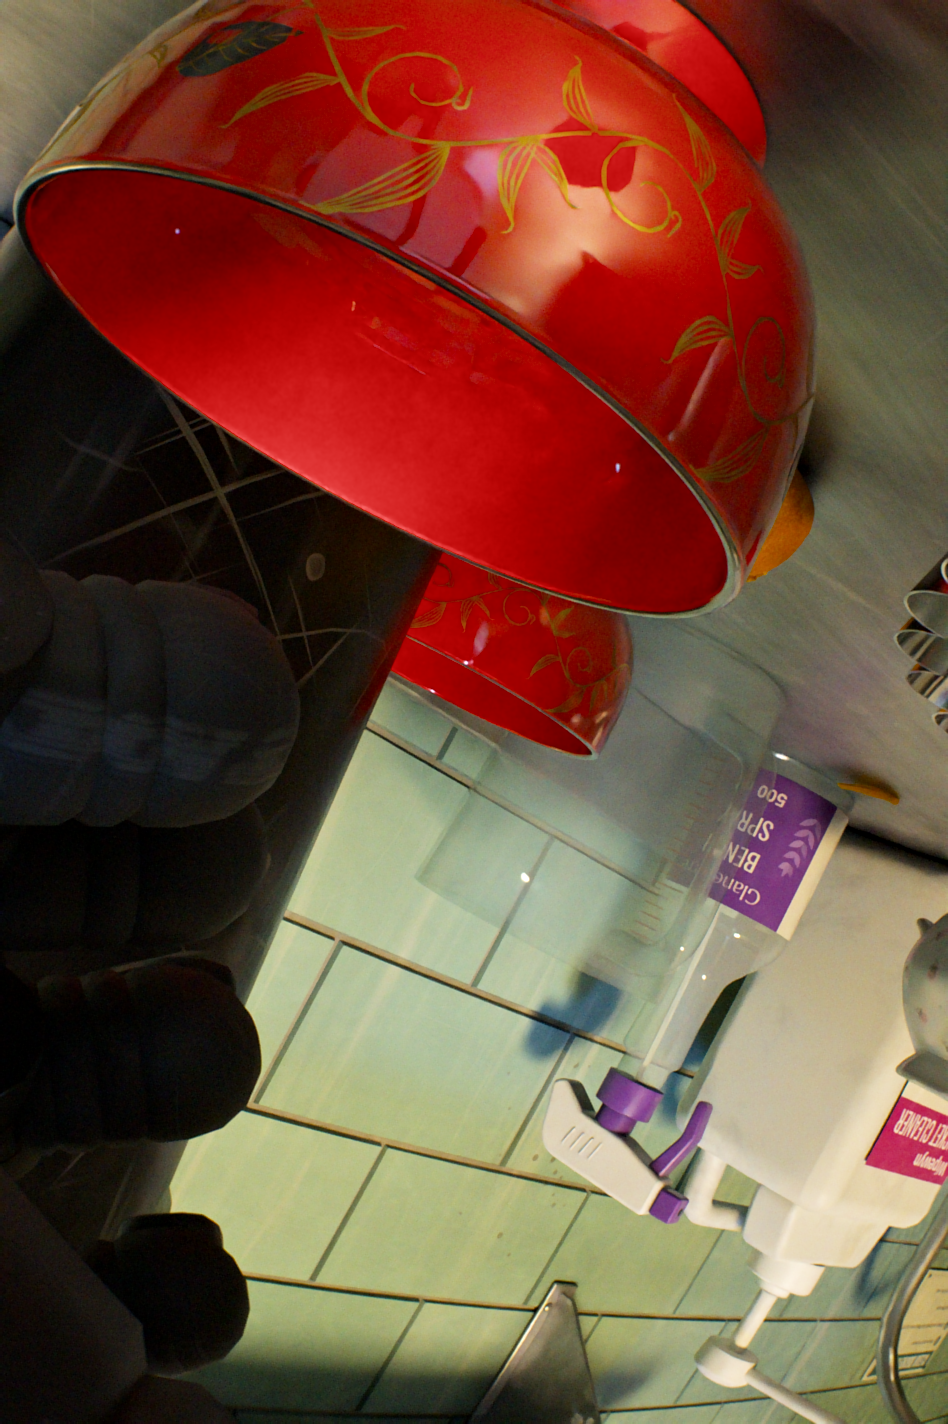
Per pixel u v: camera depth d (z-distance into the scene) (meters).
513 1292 0.761
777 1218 0.653
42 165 0.138
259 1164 0.601
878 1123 0.637
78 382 0.243
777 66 0.157
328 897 0.589
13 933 0.075
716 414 0.136
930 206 0.170
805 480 0.296
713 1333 0.955
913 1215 0.716
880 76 0.147
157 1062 0.084
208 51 0.127
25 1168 0.086
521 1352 0.781
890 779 0.555
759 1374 0.676
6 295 0.255
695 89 0.159
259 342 0.227
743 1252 0.943
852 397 0.243
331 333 0.233
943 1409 1.532
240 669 0.065
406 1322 0.703
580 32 0.128
